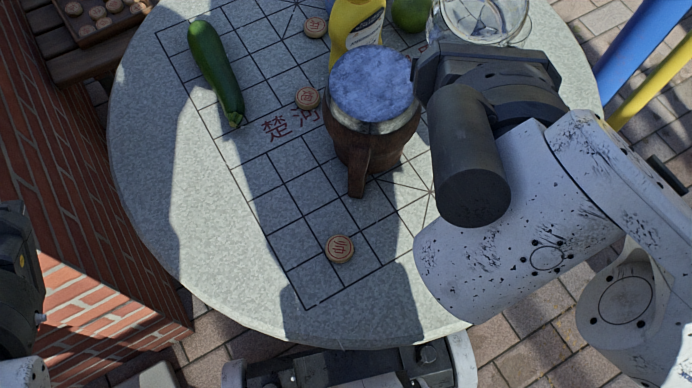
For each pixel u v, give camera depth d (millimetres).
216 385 1278
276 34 837
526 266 245
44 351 959
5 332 368
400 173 734
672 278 236
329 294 659
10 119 788
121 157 737
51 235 706
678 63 956
